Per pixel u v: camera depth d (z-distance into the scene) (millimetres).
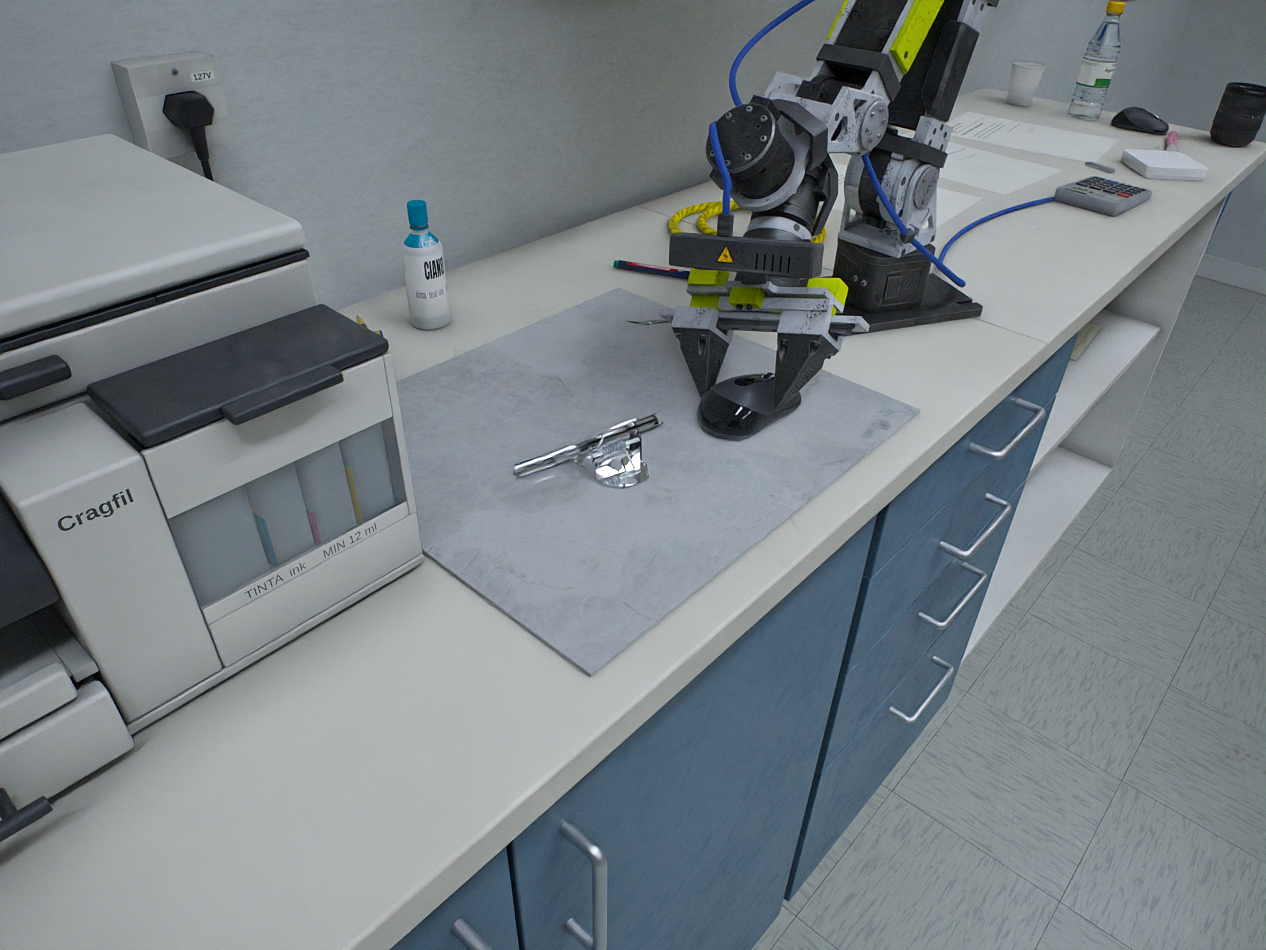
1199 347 2945
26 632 465
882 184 867
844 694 984
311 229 905
